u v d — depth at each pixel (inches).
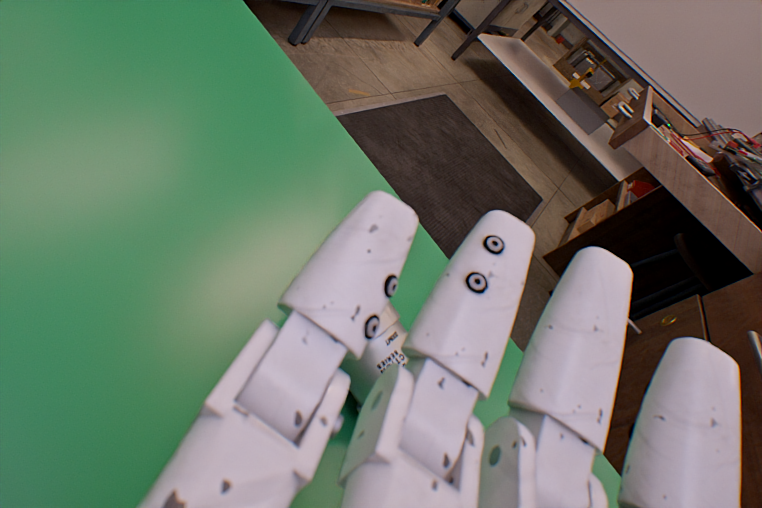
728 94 87.54
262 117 8.49
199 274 5.61
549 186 99.52
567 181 109.58
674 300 58.91
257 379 2.04
